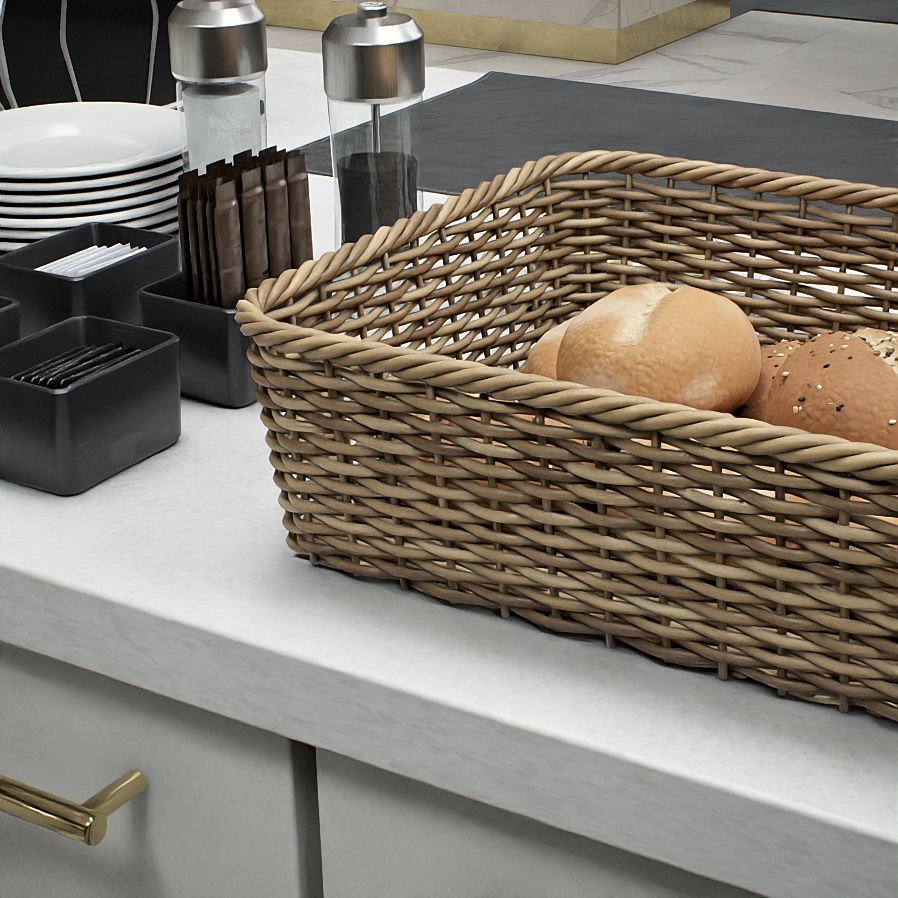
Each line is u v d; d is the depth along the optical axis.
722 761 0.683
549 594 0.783
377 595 0.801
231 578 0.817
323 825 0.817
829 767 0.678
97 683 0.864
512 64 5.814
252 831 0.842
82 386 0.878
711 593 0.709
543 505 0.736
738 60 5.804
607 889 0.745
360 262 0.863
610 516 0.721
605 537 0.726
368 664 0.749
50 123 1.261
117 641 0.812
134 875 0.895
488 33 5.981
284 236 0.995
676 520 0.705
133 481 0.908
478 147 1.431
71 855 0.916
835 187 0.933
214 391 0.985
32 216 1.182
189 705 0.836
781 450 0.663
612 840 0.704
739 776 0.674
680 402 0.814
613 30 5.751
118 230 1.094
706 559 0.763
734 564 0.765
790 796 0.662
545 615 0.762
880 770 0.675
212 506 0.882
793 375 0.790
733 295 0.975
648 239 0.996
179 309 0.977
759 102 5.332
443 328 0.924
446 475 0.753
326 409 0.777
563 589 0.753
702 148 1.416
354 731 0.756
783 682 0.711
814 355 0.791
